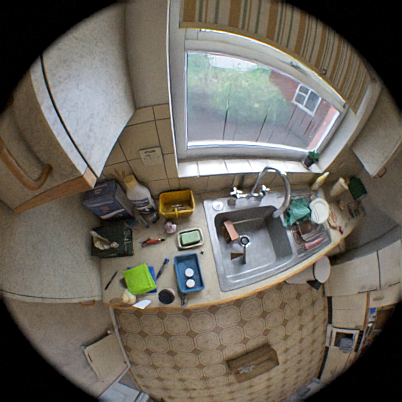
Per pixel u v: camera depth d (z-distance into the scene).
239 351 0.777
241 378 0.419
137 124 0.328
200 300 0.471
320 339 0.559
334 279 0.923
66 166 0.087
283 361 0.528
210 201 0.723
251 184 0.767
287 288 1.193
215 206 0.700
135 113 0.292
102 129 0.138
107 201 0.467
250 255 0.742
